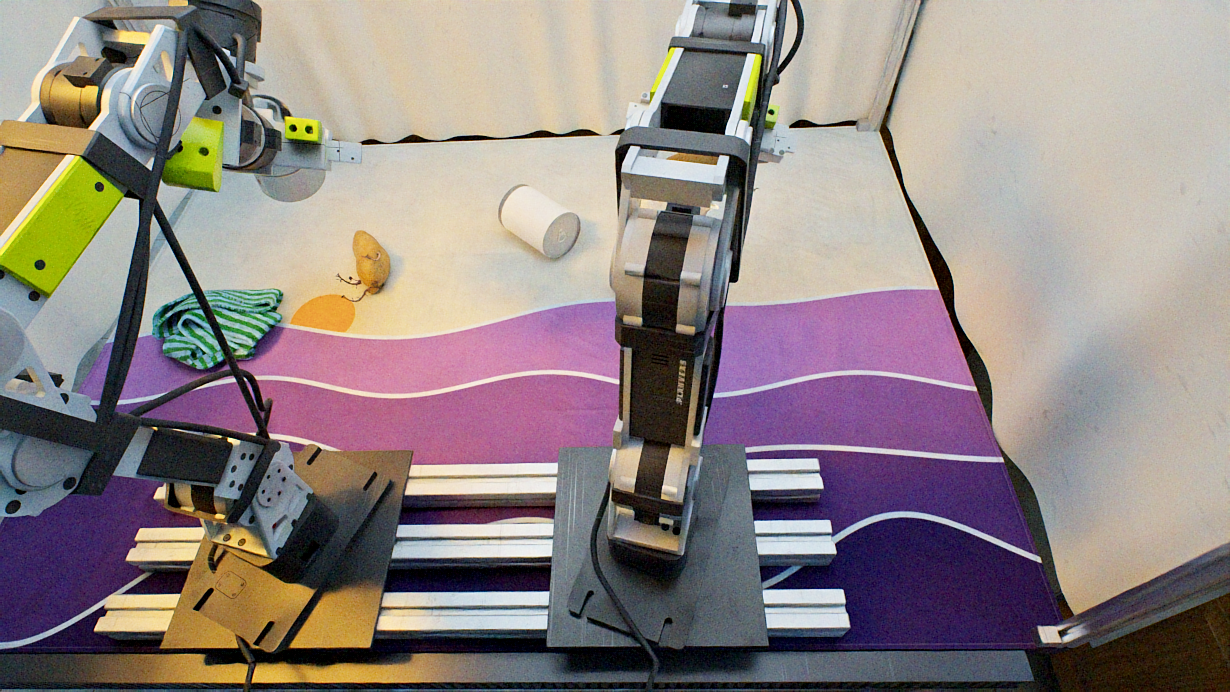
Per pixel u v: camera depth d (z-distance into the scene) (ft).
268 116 2.074
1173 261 1.797
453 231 3.628
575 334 3.157
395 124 4.069
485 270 3.439
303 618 2.284
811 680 2.233
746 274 3.330
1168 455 1.899
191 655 2.382
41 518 2.725
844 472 2.666
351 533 2.425
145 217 1.463
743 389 2.925
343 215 3.754
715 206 3.271
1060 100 2.365
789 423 2.812
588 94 3.898
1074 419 2.283
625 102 3.956
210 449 1.808
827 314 3.151
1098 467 2.203
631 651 2.327
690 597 2.229
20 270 1.262
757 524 2.421
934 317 3.108
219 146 1.677
